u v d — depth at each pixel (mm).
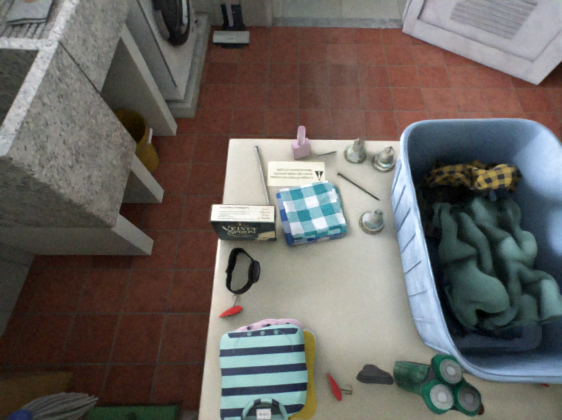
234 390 414
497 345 511
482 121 521
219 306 532
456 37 2081
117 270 1499
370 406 474
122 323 1399
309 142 632
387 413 471
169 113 1747
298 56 2147
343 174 648
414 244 475
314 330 519
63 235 1252
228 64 2101
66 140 896
